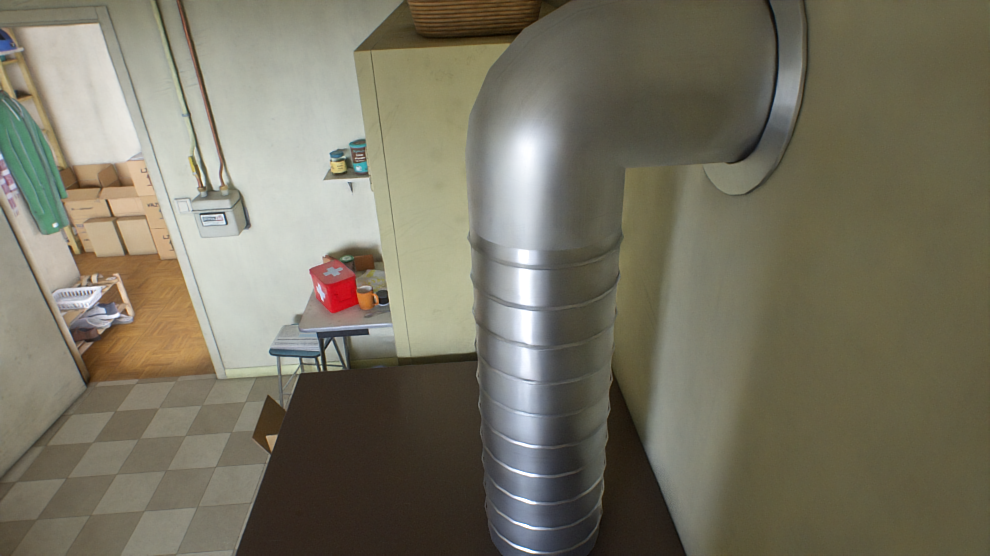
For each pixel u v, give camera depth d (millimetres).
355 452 741
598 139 378
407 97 729
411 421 786
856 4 295
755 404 430
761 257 407
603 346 479
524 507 547
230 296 3377
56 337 3375
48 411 3305
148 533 2668
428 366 890
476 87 728
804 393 365
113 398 3523
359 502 672
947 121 245
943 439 258
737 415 461
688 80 363
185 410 3400
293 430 781
